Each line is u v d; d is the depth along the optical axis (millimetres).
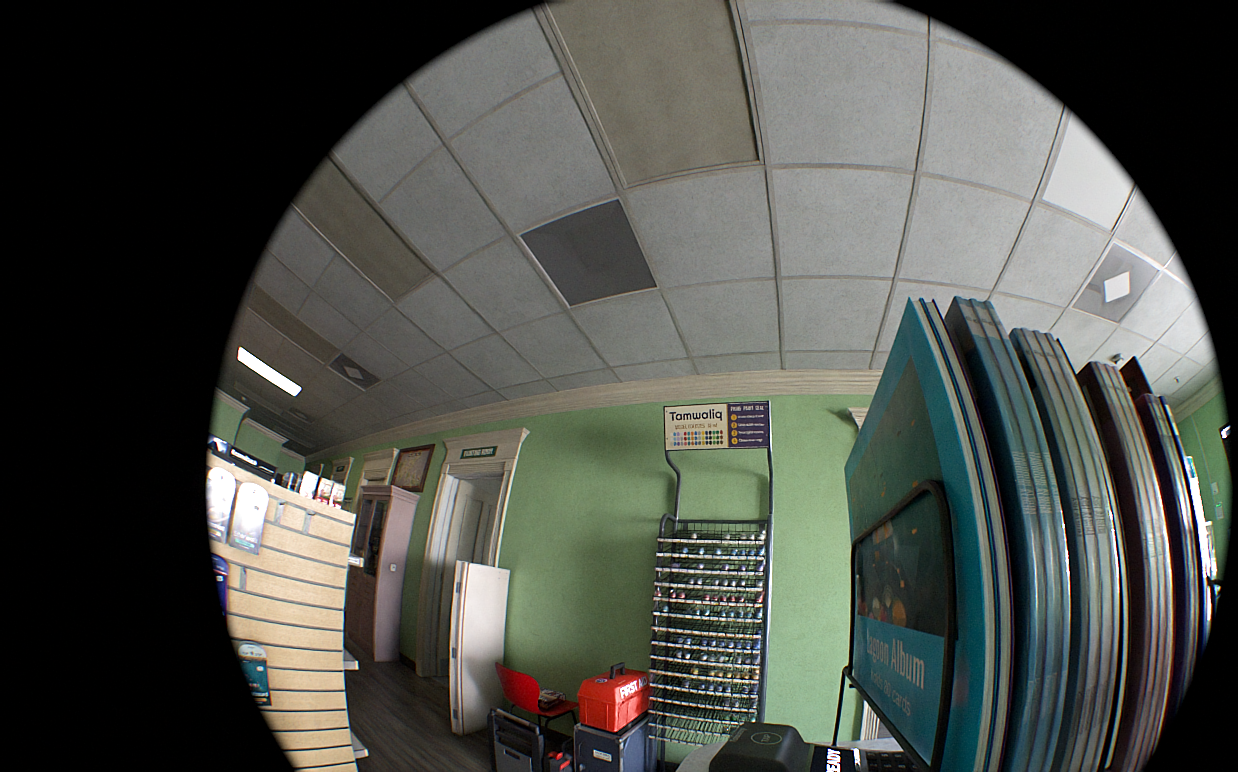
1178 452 72
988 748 72
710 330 1925
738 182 1021
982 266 1156
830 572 1909
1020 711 71
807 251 1332
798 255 1361
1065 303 1130
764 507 2108
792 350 2056
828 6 261
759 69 546
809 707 1672
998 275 1169
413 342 1789
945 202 911
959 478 112
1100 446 94
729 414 1893
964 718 87
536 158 826
